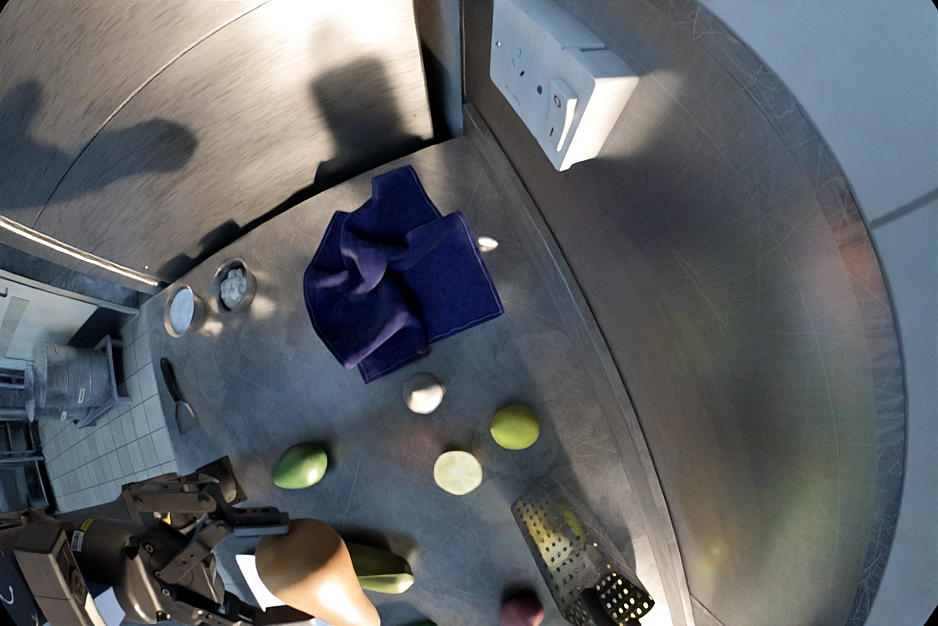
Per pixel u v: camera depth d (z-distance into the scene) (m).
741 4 0.051
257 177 0.357
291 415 0.370
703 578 0.215
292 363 0.384
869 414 0.055
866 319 0.056
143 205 0.260
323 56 0.244
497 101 0.314
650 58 0.113
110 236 0.250
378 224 0.385
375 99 0.337
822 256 0.073
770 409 0.122
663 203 0.163
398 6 0.222
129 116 0.154
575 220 0.283
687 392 0.204
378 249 0.353
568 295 0.337
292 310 0.398
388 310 0.360
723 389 0.162
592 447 0.364
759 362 0.126
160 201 0.276
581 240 0.289
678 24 0.084
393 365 0.374
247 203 0.390
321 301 0.390
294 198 0.440
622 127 0.164
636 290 0.232
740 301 0.130
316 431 0.367
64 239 0.181
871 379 0.055
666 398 0.238
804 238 0.080
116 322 1.129
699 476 0.209
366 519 0.344
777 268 0.100
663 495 0.289
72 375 0.741
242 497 0.338
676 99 0.115
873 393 0.053
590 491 0.352
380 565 0.289
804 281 0.086
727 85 0.083
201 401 0.369
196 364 0.380
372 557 0.298
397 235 0.410
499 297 0.397
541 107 0.183
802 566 0.081
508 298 0.401
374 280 0.360
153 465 1.077
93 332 1.023
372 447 0.364
